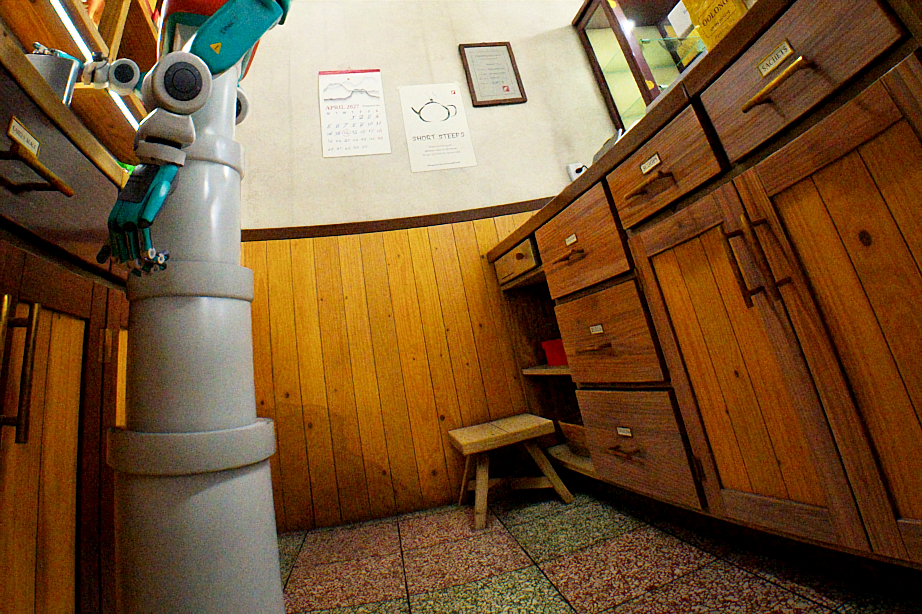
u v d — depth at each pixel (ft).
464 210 6.534
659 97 3.866
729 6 2.703
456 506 3.997
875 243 1.501
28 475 1.067
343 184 6.519
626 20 7.859
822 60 1.809
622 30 7.687
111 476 1.540
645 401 2.785
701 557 1.990
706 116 2.673
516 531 3.112
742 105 2.264
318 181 6.476
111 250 1.115
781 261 1.929
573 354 3.819
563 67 8.538
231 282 1.404
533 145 7.436
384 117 7.299
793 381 1.730
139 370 1.136
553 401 4.919
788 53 1.989
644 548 2.316
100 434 1.577
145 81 1.344
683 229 2.643
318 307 5.364
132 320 1.249
